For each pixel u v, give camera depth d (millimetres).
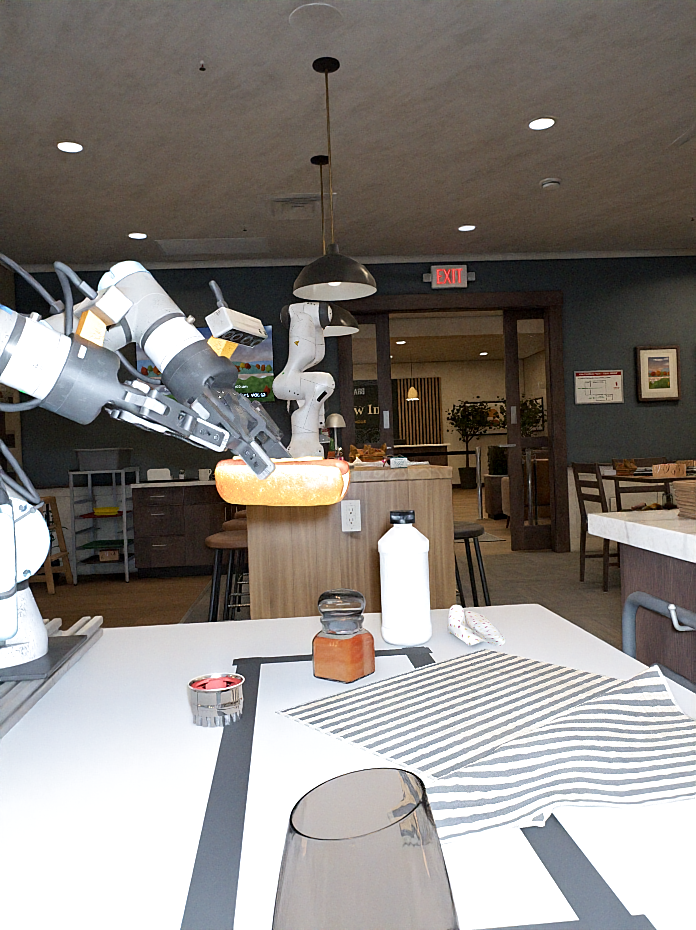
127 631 1173
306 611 2867
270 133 4111
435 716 743
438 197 5263
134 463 6676
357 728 719
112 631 1177
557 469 6857
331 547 2870
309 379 3020
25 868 495
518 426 7012
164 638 1117
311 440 3023
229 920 431
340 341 6744
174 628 1181
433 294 6781
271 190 4995
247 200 5172
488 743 670
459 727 711
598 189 5226
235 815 557
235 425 798
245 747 686
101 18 2984
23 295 6613
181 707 804
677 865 469
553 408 6851
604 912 425
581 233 6304
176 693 853
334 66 3387
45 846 523
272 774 626
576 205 5558
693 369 6937
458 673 882
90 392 673
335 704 790
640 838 503
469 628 1106
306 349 3036
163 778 627
